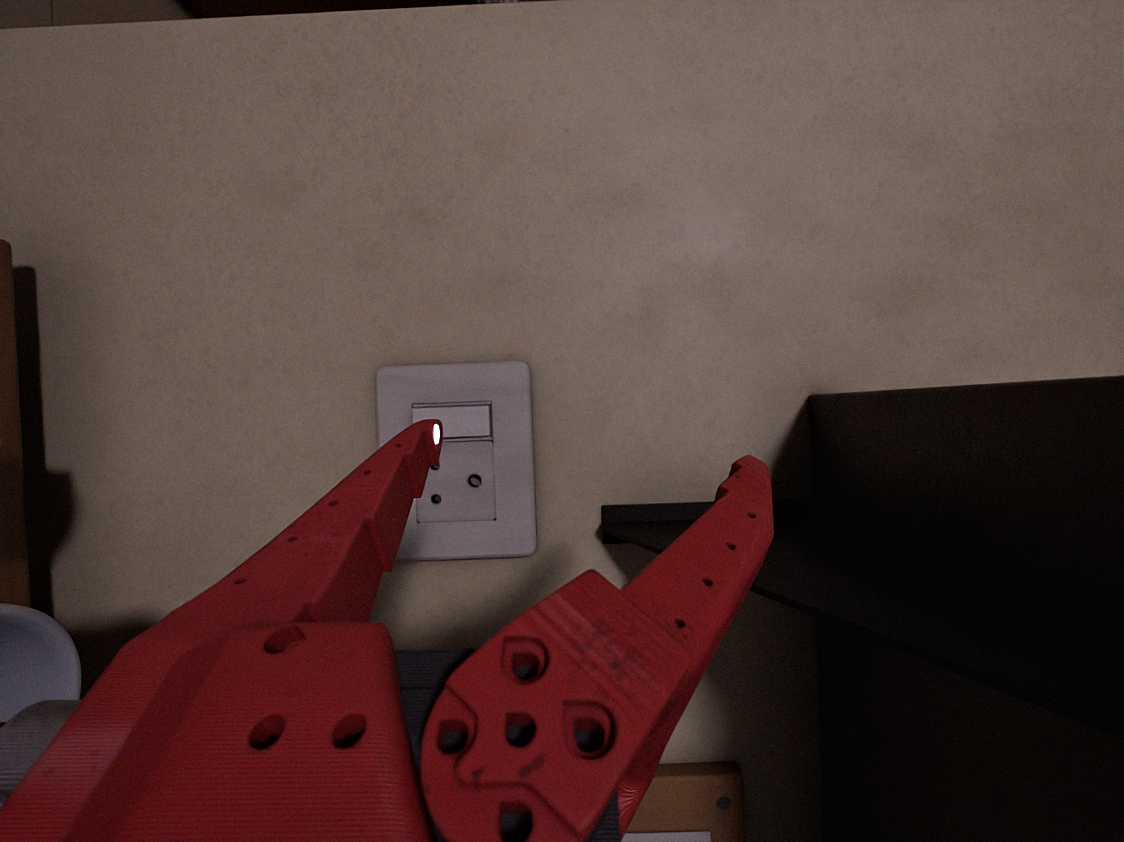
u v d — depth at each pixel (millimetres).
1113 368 269
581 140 272
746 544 86
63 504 279
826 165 270
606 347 273
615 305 273
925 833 189
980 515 157
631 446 274
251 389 276
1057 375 270
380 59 273
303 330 276
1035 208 269
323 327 275
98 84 275
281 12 1317
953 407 166
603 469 274
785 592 163
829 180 270
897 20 269
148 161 276
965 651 121
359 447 276
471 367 266
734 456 273
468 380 267
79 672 188
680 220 272
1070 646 121
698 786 265
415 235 274
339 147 274
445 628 277
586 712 51
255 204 275
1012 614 140
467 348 274
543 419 274
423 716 55
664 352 273
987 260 270
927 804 187
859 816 235
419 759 52
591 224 272
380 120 273
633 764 72
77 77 275
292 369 276
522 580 276
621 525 264
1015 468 143
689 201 272
